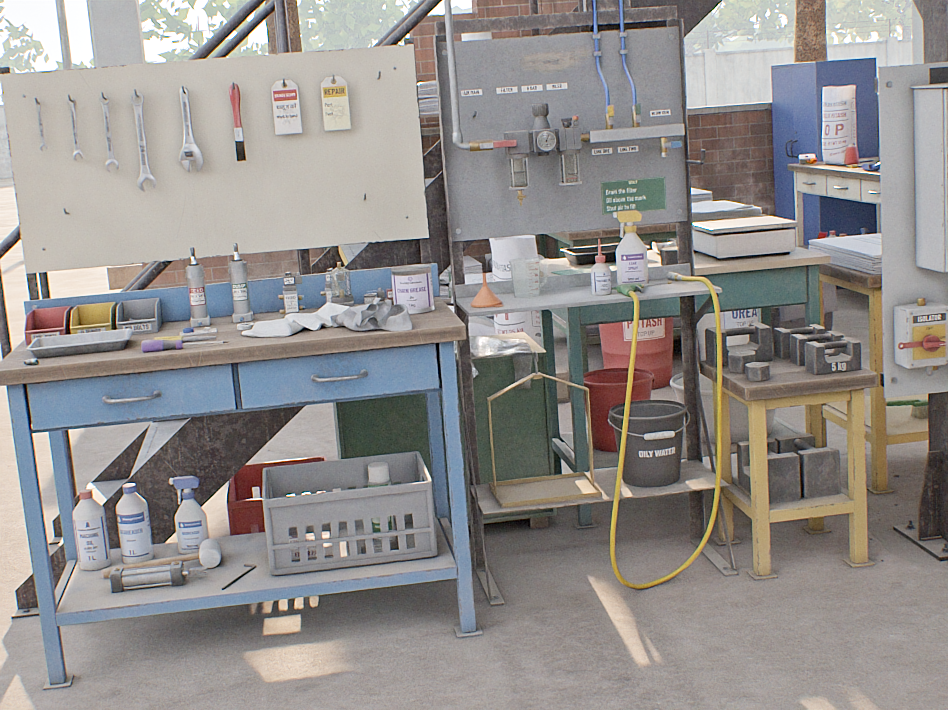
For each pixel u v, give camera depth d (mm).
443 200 4065
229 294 3932
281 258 9202
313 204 3904
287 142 3863
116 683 3520
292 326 3533
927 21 3855
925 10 3860
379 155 3908
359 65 3855
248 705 3333
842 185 7930
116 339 3640
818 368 3871
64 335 3621
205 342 3456
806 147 8950
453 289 4006
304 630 3789
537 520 4524
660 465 3965
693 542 4256
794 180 8664
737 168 9565
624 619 3698
